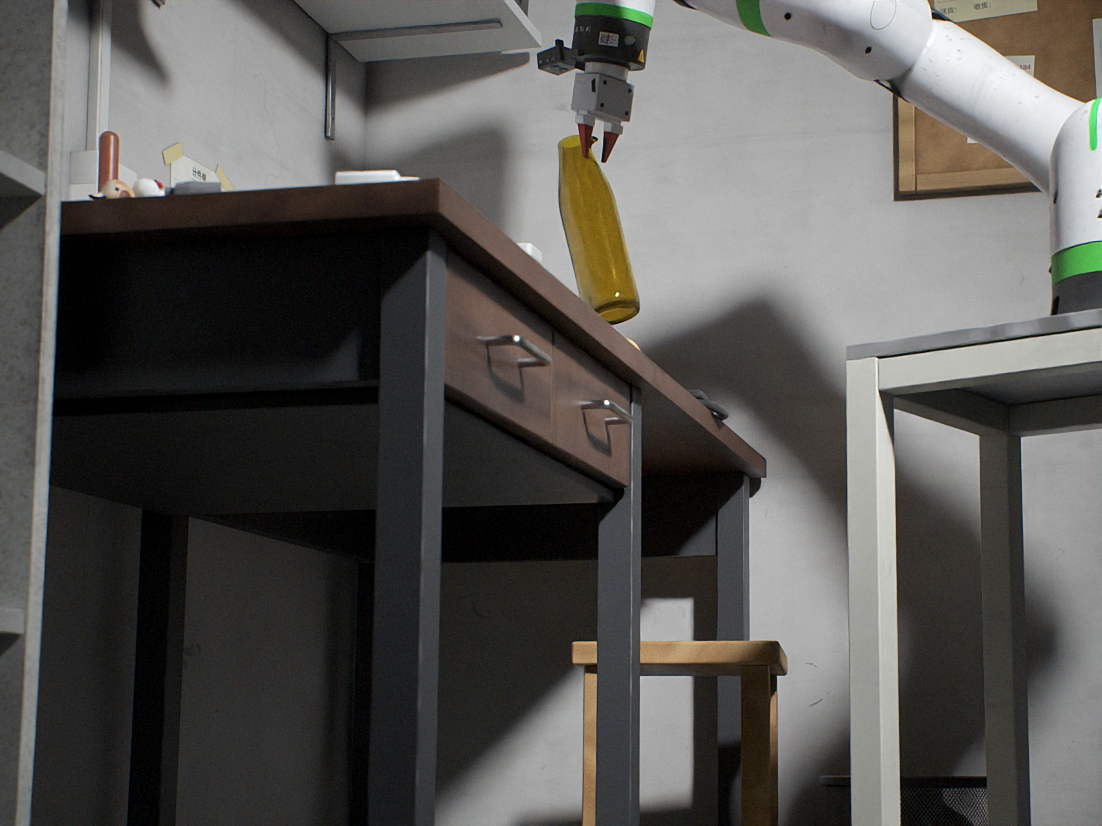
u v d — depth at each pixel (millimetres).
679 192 2905
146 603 2204
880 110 2852
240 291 1530
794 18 2156
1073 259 1922
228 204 1501
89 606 2183
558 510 2791
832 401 2805
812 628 2765
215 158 2525
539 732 2834
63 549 2134
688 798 2770
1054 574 2698
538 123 2973
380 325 1491
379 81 3044
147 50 2361
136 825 2168
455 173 2992
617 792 2049
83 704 2165
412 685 1443
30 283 1486
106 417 1592
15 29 1520
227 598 2514
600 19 2474
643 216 2912
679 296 2881
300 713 2725
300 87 2798
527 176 2964
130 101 2315
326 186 1484
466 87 3008
